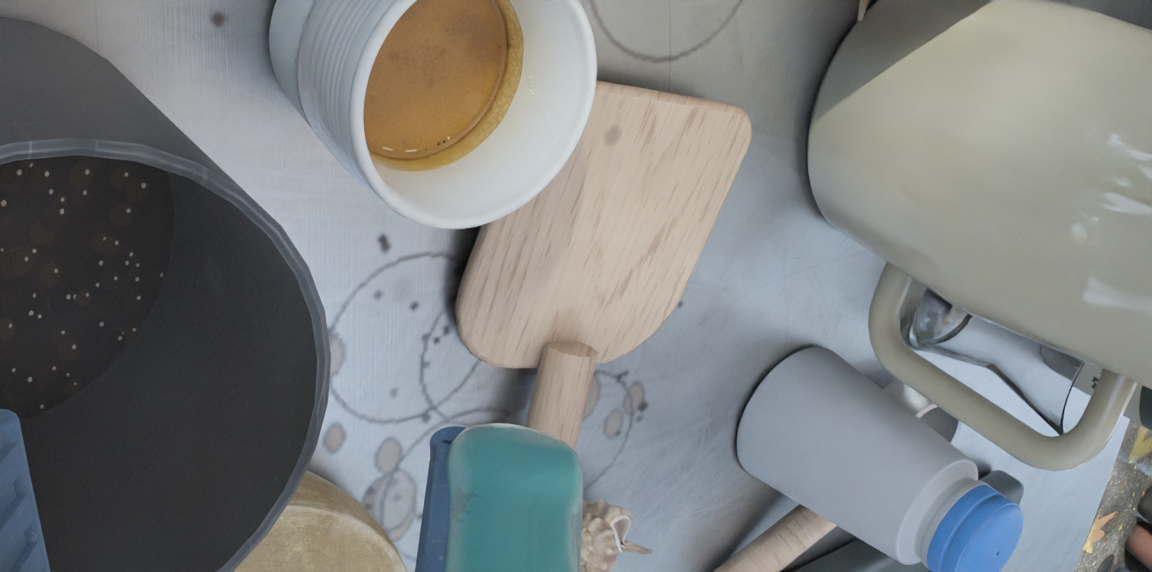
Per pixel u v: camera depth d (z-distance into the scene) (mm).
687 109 369
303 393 242
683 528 489
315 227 329
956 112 375
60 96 208
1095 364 376
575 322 392
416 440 382
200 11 284
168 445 272
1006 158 361
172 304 296
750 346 465
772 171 431
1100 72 354
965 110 373
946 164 376
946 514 418
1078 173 345
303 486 340
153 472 269
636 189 375
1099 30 370
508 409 401
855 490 440
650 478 462
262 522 242
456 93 297
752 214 434
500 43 299
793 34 409
